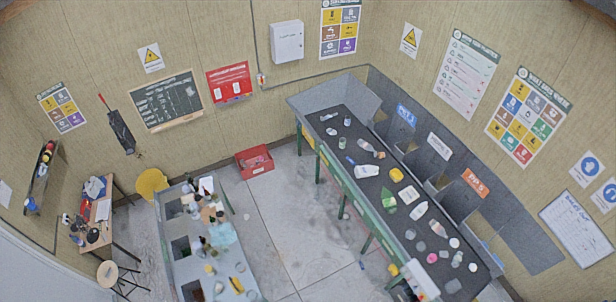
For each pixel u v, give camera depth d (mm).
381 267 2794
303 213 3258
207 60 2487
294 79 3292
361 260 2852
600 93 1145
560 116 1530
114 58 1871
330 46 3187
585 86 1249
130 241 2717
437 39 2470
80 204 2033
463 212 2424
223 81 2759
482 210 2655
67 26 1371
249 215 3187
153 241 2777
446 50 2424
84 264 1864
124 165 2709
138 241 2739
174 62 2290
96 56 1737
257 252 2854
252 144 3724
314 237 3037
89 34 1565
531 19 1468
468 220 2919
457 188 2417
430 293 1543
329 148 2780
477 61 2132
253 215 3191
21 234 1083
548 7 1289
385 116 3885
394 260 2139
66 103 1781
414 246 2086
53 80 1553
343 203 2857
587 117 1301
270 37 2675
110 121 2101
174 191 2357
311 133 2760
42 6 1088
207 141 3240
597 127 1236
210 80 2659
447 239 2127
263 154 3897
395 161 2755
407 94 3224
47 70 1454
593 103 1223
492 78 2051
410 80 3108
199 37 2262
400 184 2546
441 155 2497
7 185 1060
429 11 2397
